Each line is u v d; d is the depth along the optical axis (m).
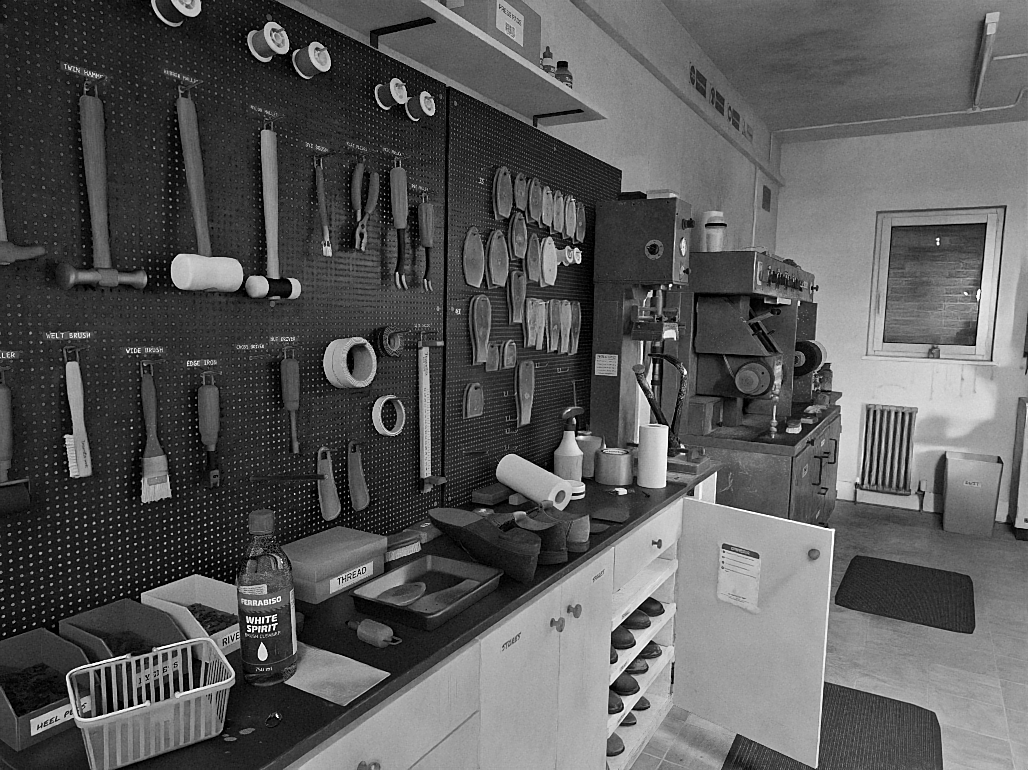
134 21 1.077
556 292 2.342
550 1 2.228
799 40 3.450
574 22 2.377
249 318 1.297
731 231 4.364
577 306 2.442
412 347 1.712
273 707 0.945
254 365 1.314
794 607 2.002
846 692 2.626
